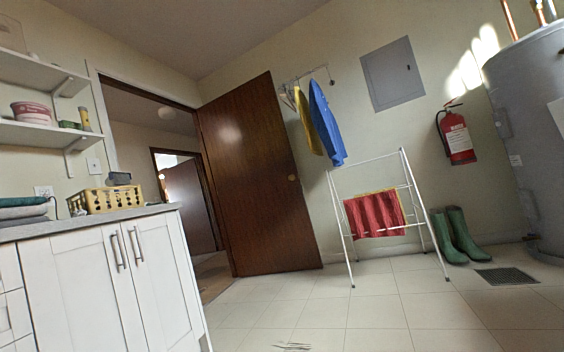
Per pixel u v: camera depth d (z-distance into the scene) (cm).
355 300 133.4
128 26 166.1
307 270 202.9
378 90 181.3
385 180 184.0
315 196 208.6
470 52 157.2
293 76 210.2
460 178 163.9
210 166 243.8
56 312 68.1
